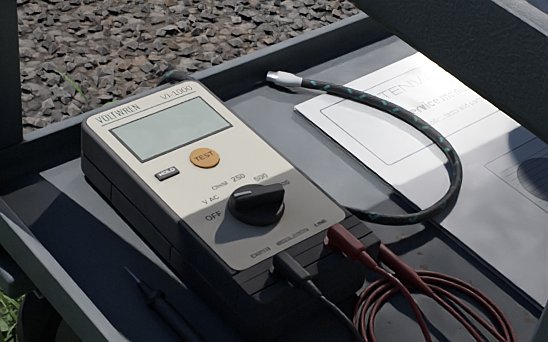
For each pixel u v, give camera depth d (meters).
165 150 0.707
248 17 1.307
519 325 0.695
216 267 0.641
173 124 0.729
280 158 0.717
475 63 0.317
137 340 0.645
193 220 0.662
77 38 1.228
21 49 1.198
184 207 0.669
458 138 0.828
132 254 0.698
